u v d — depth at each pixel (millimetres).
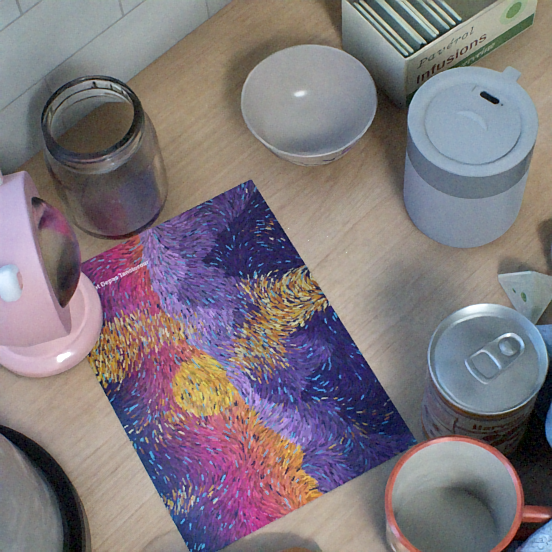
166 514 869
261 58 1023
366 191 967
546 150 974
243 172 979
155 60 1028
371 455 878
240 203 967
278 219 960
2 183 820
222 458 883
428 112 863
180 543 859
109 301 938
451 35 948
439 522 850
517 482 767
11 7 854
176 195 974
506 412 772
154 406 902
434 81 869
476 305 802
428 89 866
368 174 973
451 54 971
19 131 959
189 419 896
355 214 959
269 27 1036
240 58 1024
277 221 959
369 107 951
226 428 892
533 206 954
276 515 863
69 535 851
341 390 899
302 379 904
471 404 781
